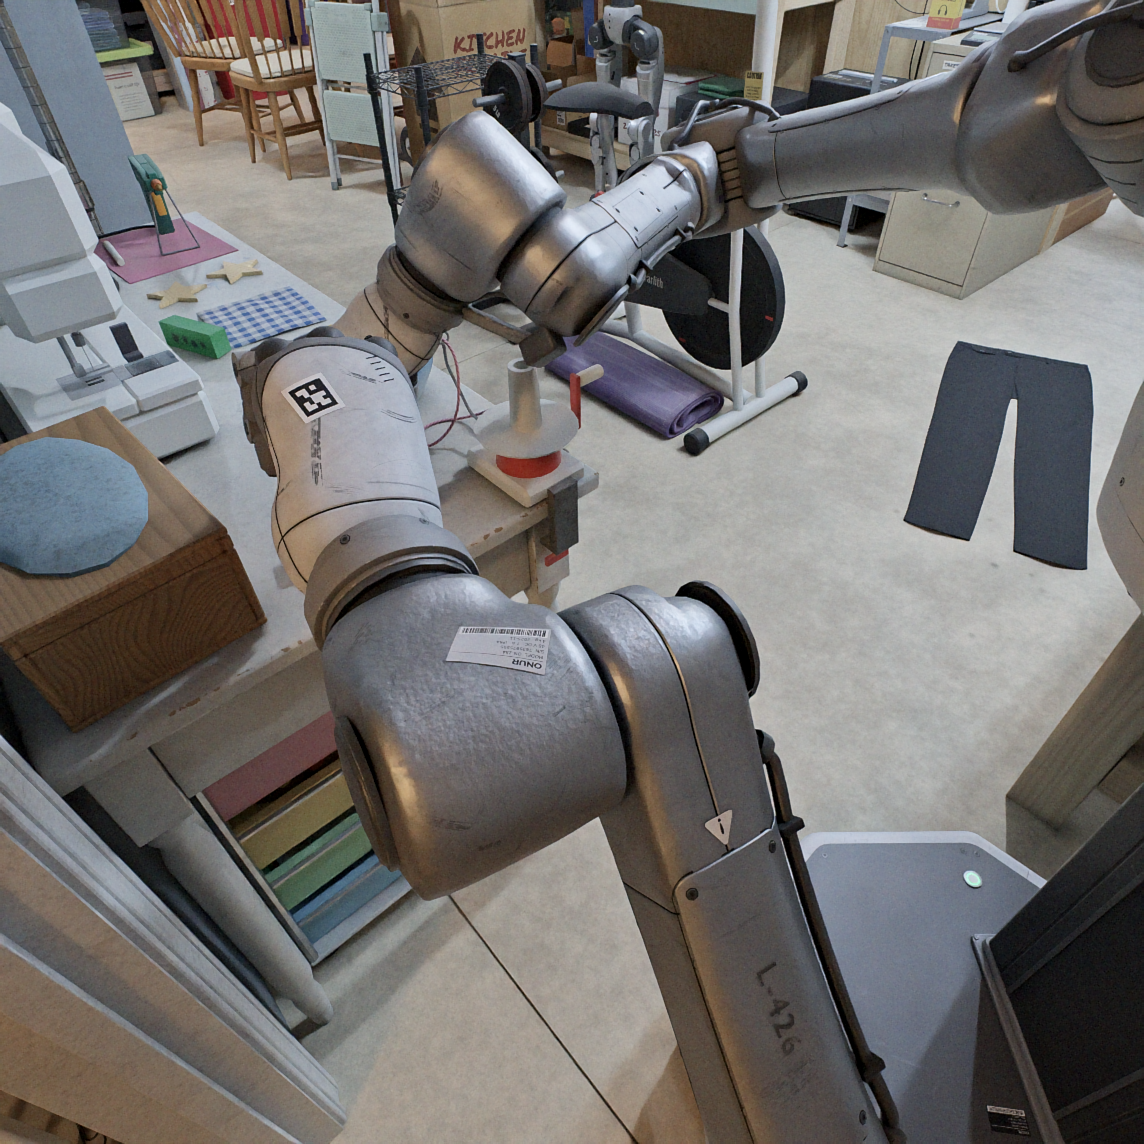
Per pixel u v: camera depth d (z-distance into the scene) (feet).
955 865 3.200
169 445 2.641
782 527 6.063
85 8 14.717
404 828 0.677
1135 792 2.125
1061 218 9.677
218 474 2.623
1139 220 10.603
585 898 3.968
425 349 1.688
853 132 1.777
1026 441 6.808
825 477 6.522
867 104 1.754
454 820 0.680
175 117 15.955
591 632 0.812
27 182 2.058
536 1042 3.496
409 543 0.867
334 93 11.338
